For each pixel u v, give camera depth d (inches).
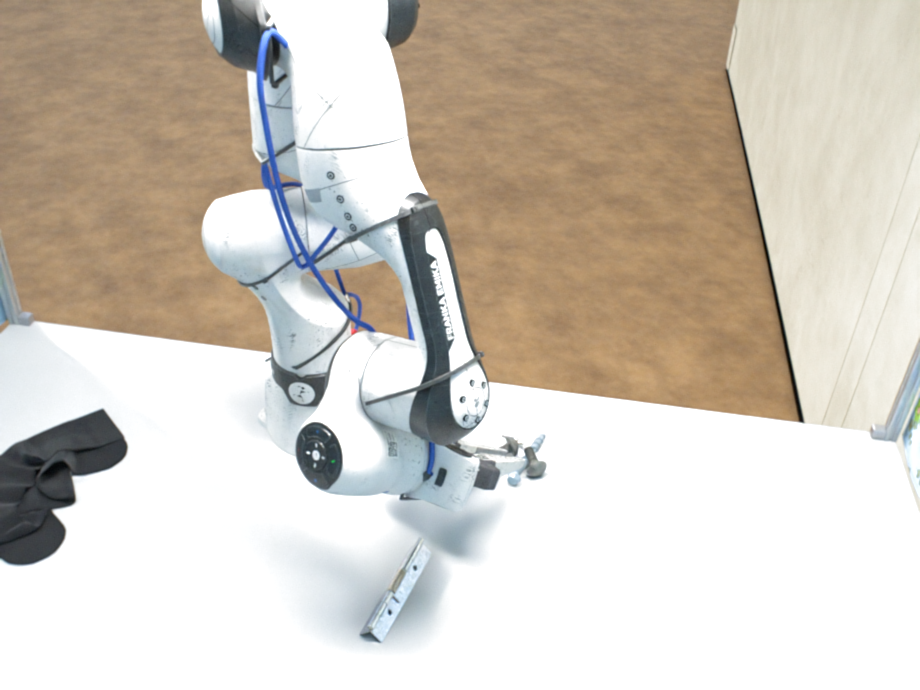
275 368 49.37
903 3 86.80
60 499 47.53
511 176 158.85
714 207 153.02
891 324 79.87
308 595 43.47
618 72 208.89
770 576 45.83
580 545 47.01
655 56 220.66
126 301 120.70
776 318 125.33
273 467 50.61
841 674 41.11
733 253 140.07
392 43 36.68
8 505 46.18
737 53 199.30
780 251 130.20
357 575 44.65
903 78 84.46
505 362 113.71
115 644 40.51
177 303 120.91
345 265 45.88
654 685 40.29
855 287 92.01
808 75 125.64
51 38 211.96
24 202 142.65
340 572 44.74
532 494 49.92
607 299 127.11
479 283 128.89
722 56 224.01
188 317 118.33
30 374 56.22
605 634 42.47
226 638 41.17
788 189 129.97
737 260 138.30
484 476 42.73
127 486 48.75
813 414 101.59
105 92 183.73
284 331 47.30
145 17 228.46
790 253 123.63
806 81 126.49
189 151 161.28
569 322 121.85
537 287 128.79
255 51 33.68
